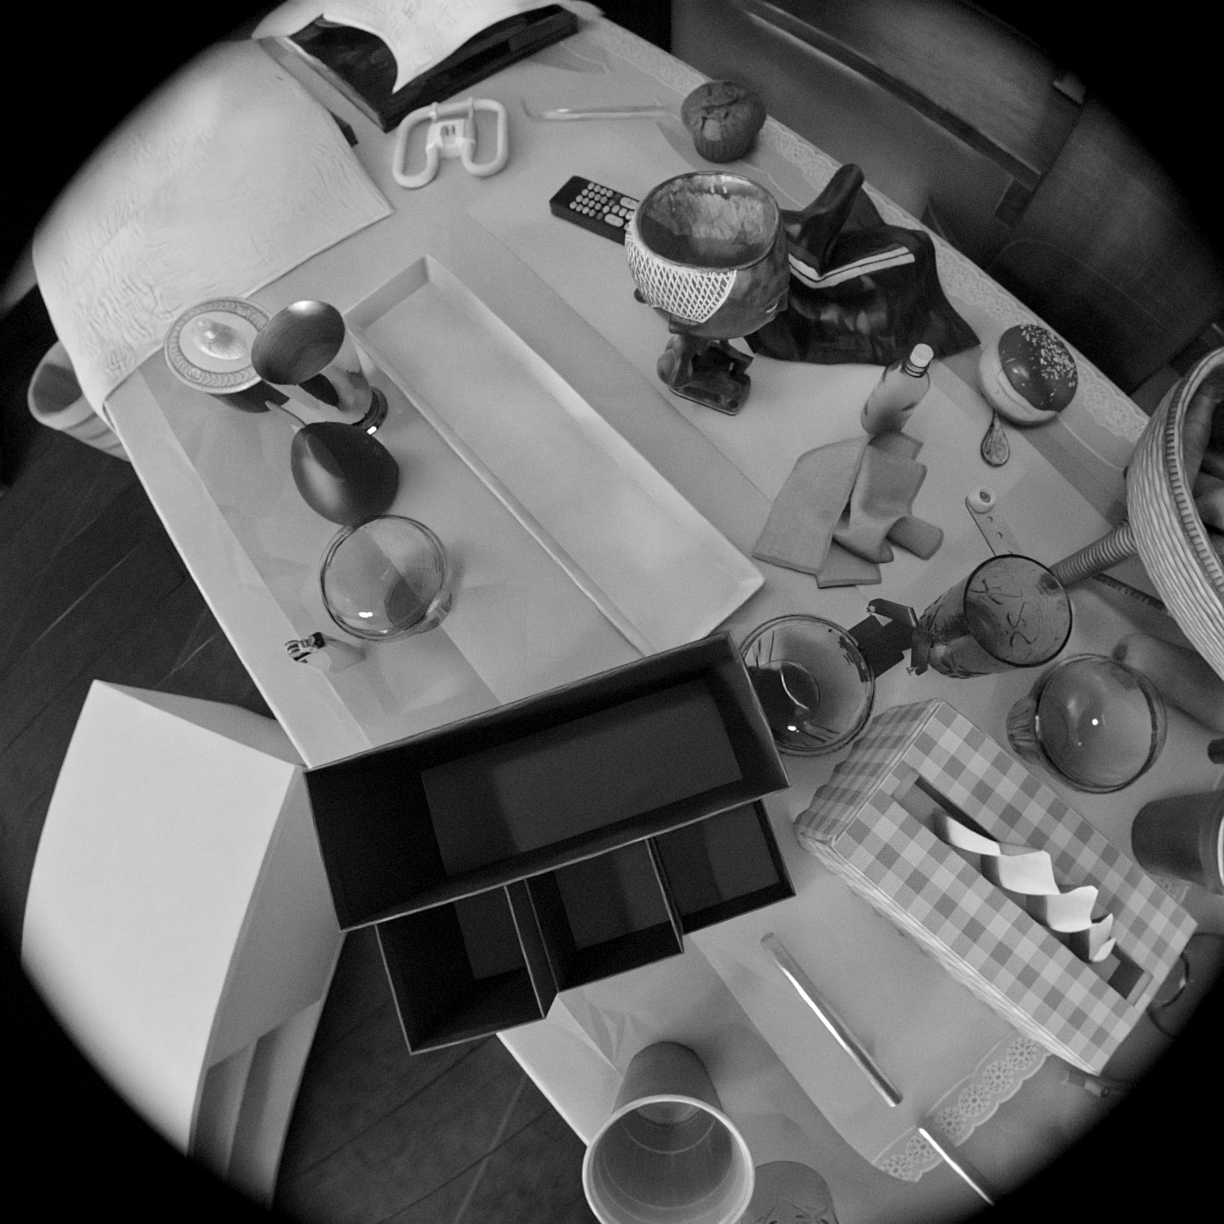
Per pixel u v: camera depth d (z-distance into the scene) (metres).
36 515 1.432
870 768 0.403
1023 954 0.347
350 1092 1.063
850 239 0.580
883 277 0.529
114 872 0.794
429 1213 0.995
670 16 1.003
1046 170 0.501
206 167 0.604
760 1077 0.416
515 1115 1.043
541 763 0.478
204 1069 0.730
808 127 0.982
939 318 0.559
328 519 0.511
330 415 0.523
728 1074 0.417
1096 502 0.512
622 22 0.958
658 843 0.458
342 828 0.337
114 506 1.418
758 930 0.443
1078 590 0.493
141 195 0.641
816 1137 0.401
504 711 0.334
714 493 0.533
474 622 0.515
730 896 0.446
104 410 1.243
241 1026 0.812
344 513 0.497
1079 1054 0.327
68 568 1.383
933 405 0.542
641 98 0.667
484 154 0.656
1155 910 0.346
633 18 0.963
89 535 1.403
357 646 0.515
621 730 0.481
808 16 0.588
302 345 0.512
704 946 0.442
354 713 0.501
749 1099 0.412
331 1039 1.090
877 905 0.426
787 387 0.554
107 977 0.755
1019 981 0.343
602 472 0.530
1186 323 0.482
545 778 0.475
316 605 0.526
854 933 0.438
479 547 0.532
